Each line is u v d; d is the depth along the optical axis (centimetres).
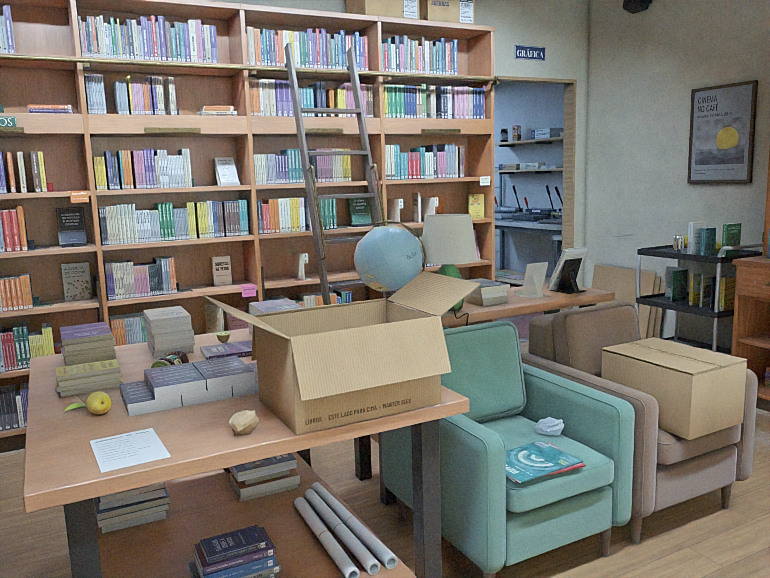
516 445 237.4
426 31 448.3
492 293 301.0
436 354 172.6
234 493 251.3
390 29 438.7
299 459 279.8
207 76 399.4
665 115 476.1
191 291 389.9
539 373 264.4
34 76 357.8
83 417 178.3
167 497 233.4
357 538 217.3
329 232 419.6
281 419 170.5
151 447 156.3
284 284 410.6
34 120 335.8
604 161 531.8
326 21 410.5
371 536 210.7
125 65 357.6
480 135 477.7
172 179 373.7
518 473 212.1
